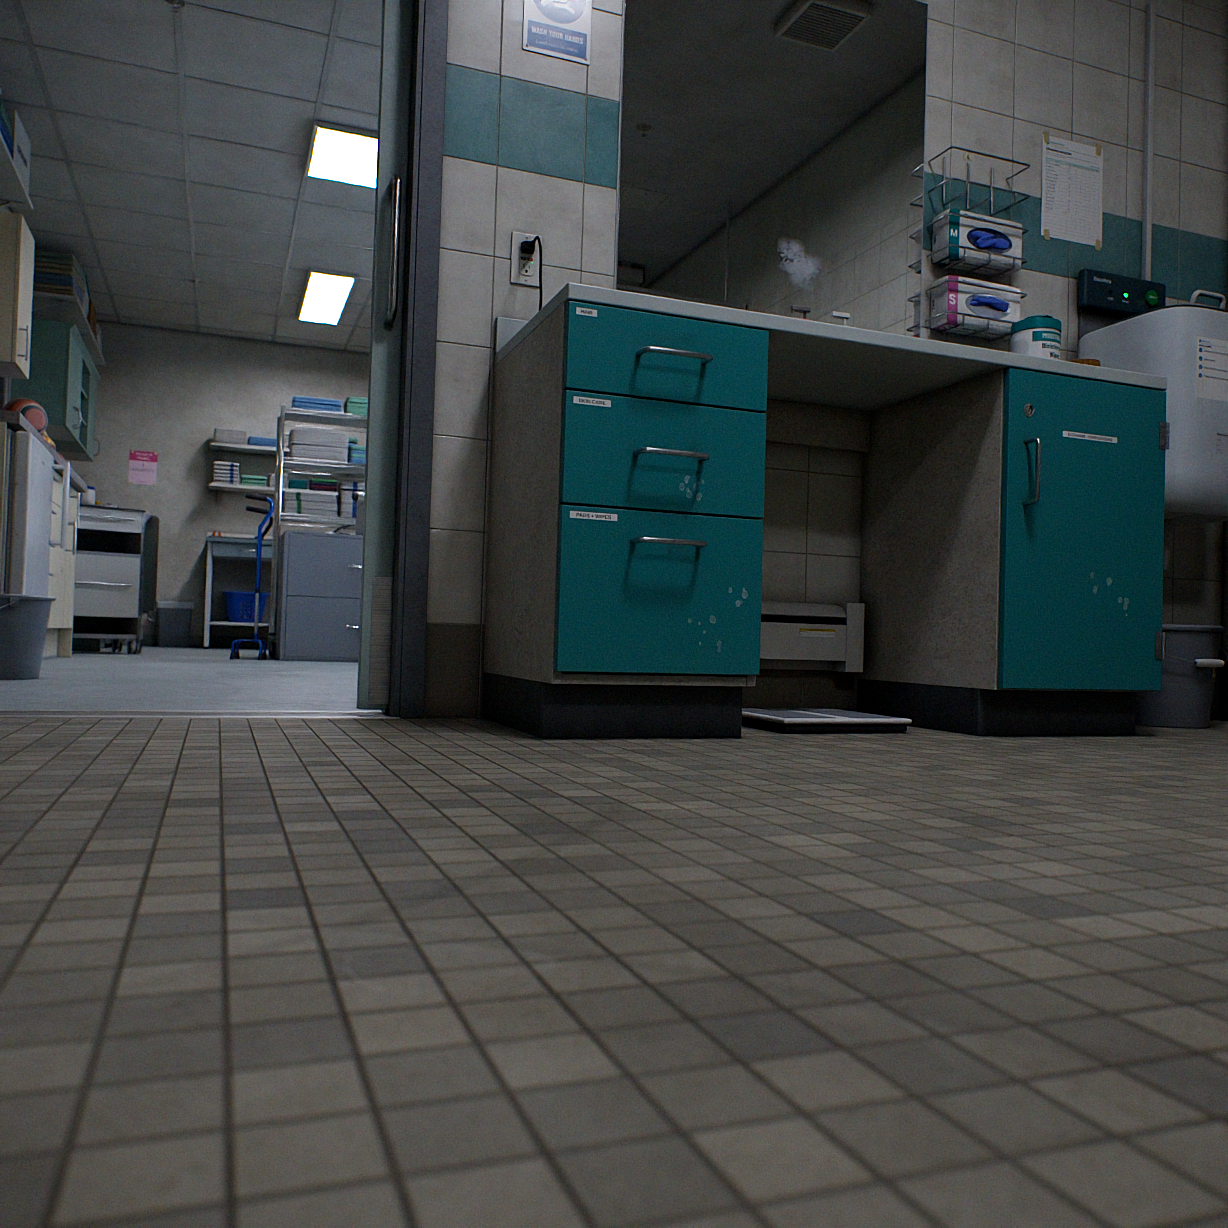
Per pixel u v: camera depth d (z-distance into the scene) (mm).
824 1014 513
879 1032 491
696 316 1906
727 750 1754
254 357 9133
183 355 8927
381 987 533
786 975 572
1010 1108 414
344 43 4487
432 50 2249
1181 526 3032
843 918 695
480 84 2299
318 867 797
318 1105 398
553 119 2359
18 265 5031
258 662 5510
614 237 2408
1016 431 2166
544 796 1187
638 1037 476
